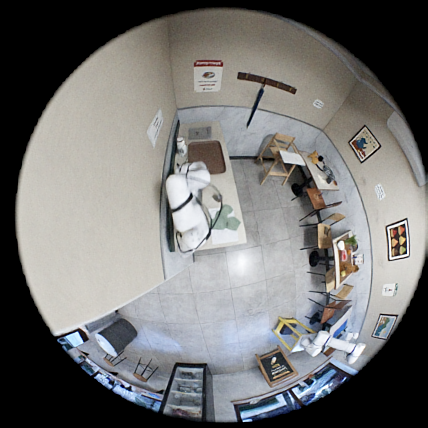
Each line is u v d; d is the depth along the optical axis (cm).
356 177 94.2
